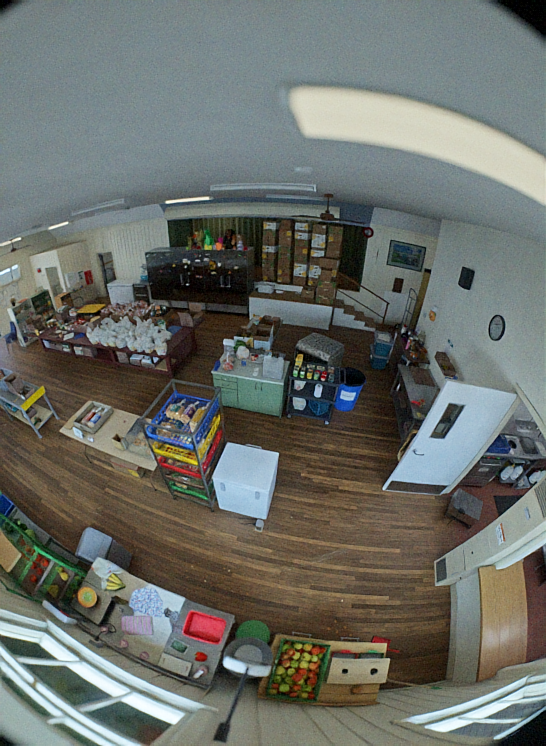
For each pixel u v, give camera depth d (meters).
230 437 4.242
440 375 4.031
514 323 2.088
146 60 0.190
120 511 3.034
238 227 9.118
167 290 8.233
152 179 1.661
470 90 0.154
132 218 7.902
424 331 4.722
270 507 3.230
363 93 0.293
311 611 2.089
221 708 0.672
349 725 0.474
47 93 0.177
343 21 0.103
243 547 2.768
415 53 0.127
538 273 1.593
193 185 2.538
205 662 1.158
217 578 2.430
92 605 1.311
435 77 0.167
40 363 6.022
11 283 7.550
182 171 1.469
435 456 2.730
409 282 7.025
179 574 2.433
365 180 1.577
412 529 2.787
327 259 6.824
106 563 1.748
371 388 5.296
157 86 0.291
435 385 4.056
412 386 4.034
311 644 1.335
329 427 4.420
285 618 2.038
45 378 5.454
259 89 0.349
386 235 6.463
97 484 3.335
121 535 2.750
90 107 0.300
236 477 2.714
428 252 6.315
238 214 6.777
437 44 0.086
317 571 2.489
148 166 1.127
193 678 1.026
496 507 2.739
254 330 5.044
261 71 0.270
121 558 2.289
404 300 7.382
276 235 7.297
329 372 4.128
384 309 7.756
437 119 0.263
